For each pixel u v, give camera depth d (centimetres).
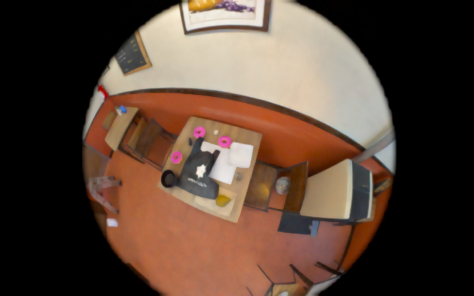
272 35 30.0
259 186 107.6
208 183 75.8
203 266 105.6
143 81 70.4
